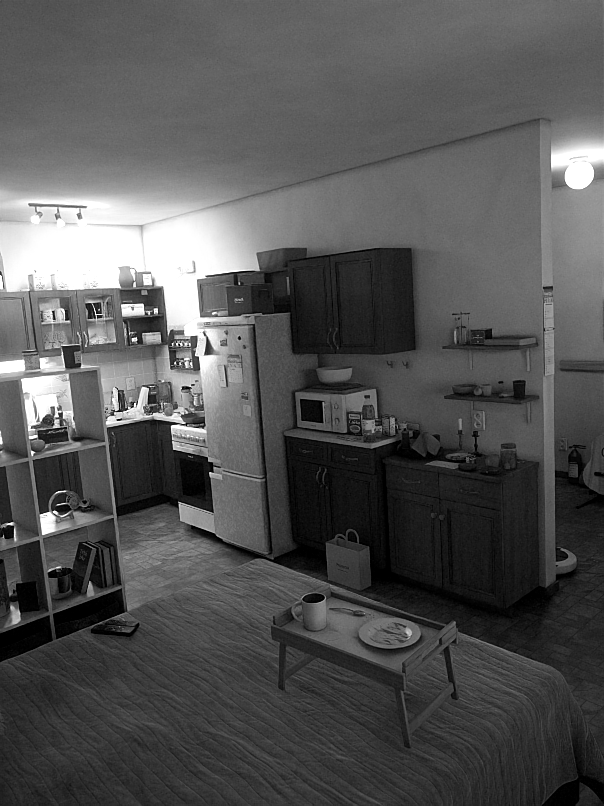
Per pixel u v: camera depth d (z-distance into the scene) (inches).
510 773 72.93
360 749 71.39
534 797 76.02
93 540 136.00
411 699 79.64
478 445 154.04
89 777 69.50
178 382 246.70
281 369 175.23
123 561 185.73
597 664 119.73
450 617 140.82
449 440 159.91
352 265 156.98
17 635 127.76
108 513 127.98
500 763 71.89
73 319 221.05
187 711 80.28
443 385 158.76
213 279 199.93
